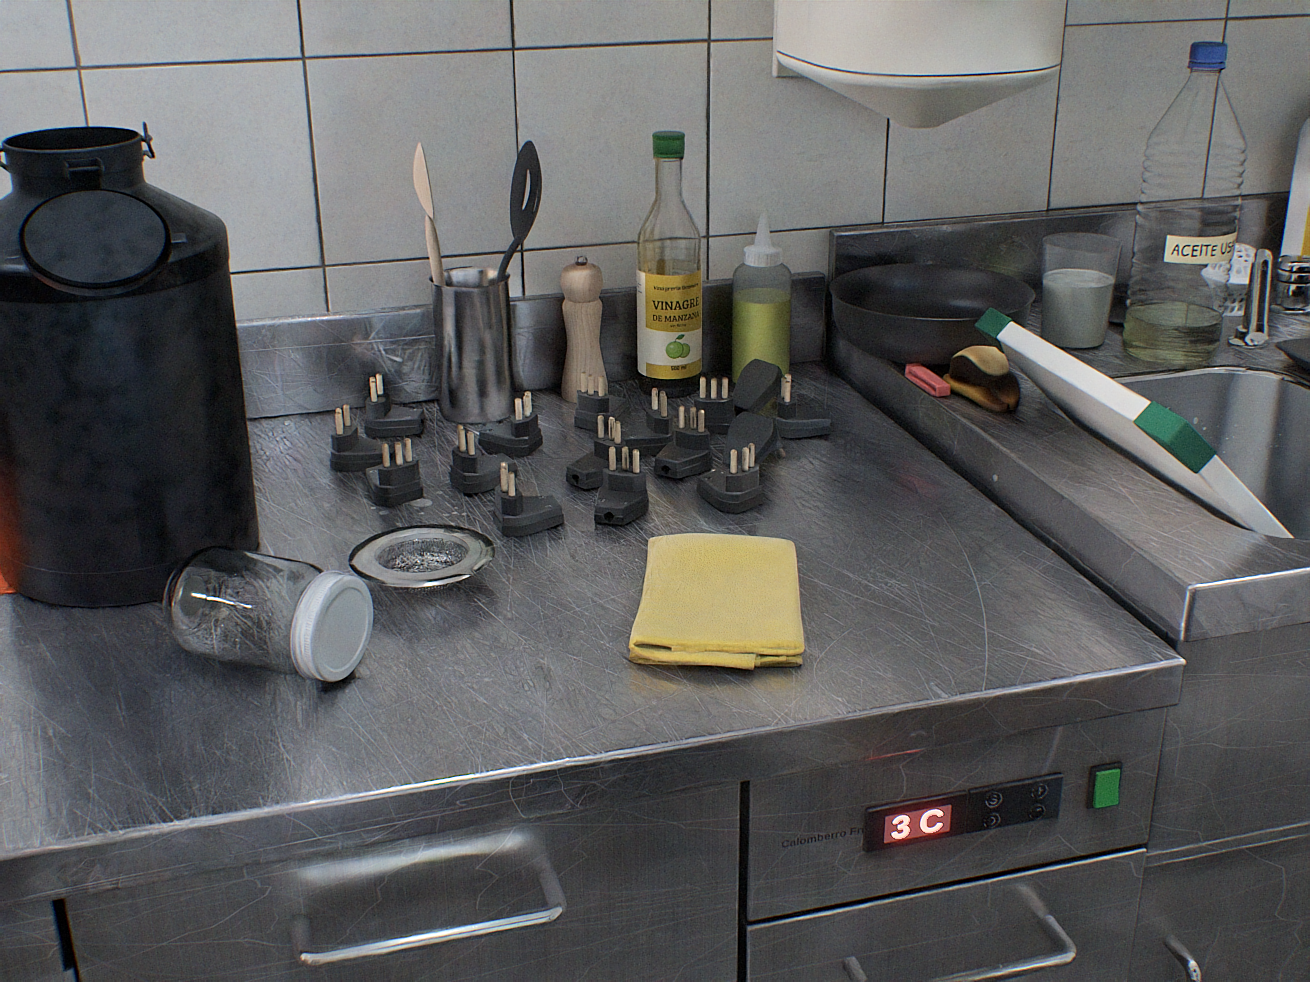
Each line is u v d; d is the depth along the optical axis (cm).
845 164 162.6
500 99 149.9
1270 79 173.1
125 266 103.7
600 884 101.9
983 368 142.1
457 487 136.6
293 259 150.1
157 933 93.8
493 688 104.3
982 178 167.7
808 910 108.6
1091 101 167.8
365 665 107.3
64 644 110.4
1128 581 115.2
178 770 95.4
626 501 129.0
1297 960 127.9
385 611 114.8
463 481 135.0
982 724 104.3
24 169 108.0
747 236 162.5
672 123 155.6
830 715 100.9
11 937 91.2
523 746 97.6
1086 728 108.7
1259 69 172.2
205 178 145.0
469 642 110.3
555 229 156.4
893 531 127.3
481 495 134.9
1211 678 112.7
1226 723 114.8
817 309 165.8
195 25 139.7
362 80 145.6
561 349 159.3
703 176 158.7
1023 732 105.8
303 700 103.0
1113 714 107.3
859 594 116.8
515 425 142.2
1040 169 169.2
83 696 103.7
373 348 153.7
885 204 165.7
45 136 114.6
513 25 147.7
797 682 104.7
